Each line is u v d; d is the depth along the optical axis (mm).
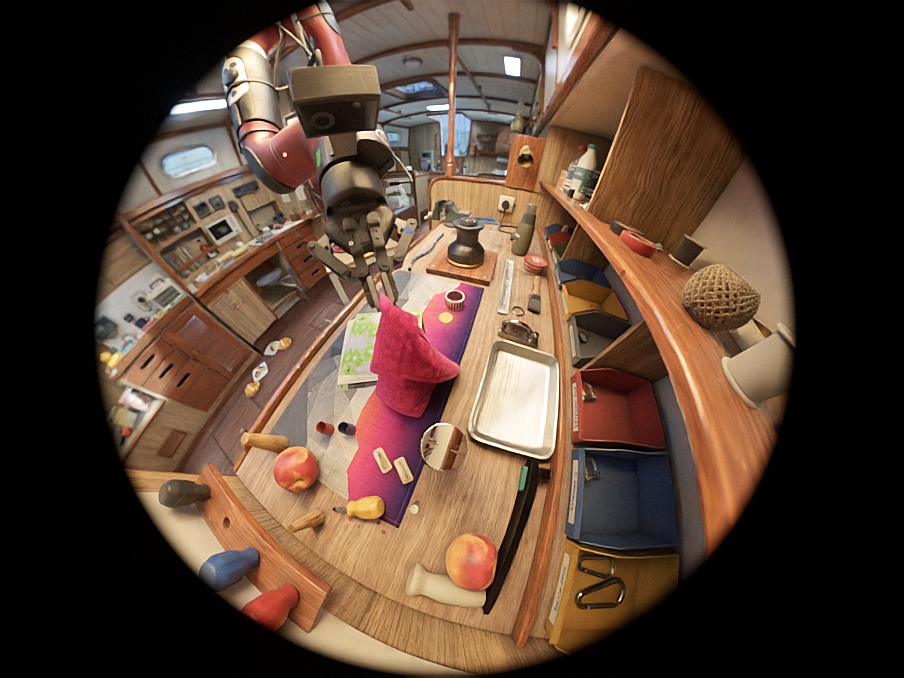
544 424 283
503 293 506
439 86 935
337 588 103
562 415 270
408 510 202
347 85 64
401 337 174
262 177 159
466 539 153
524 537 171
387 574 137
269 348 1351
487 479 233
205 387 800
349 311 460
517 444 266
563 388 303
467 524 190
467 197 933
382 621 79
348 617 71
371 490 216
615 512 168
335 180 137
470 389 335
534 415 297
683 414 52
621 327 371
